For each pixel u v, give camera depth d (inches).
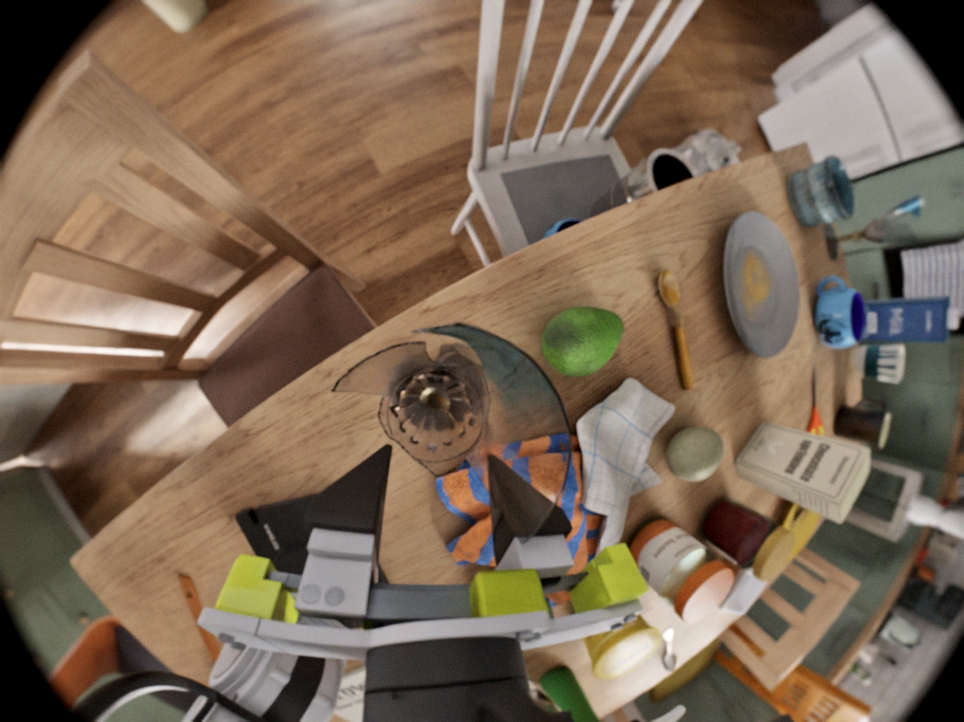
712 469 9.62
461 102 34.09
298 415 8.84
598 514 10.03
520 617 2.80
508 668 2.40
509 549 4.16
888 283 35.82
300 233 32.84
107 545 7.36
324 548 3.11
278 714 3.55
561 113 36.88
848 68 20.93
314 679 4.63
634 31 36.63
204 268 30.44
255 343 18.22
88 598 22.22
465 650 2.38
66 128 2.81
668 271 10.27
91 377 9.07
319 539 3.19
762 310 11.94
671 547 9.92
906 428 39.81
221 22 22.97
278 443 8.80
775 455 11.12
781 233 10.96
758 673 15.88
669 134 40.65
